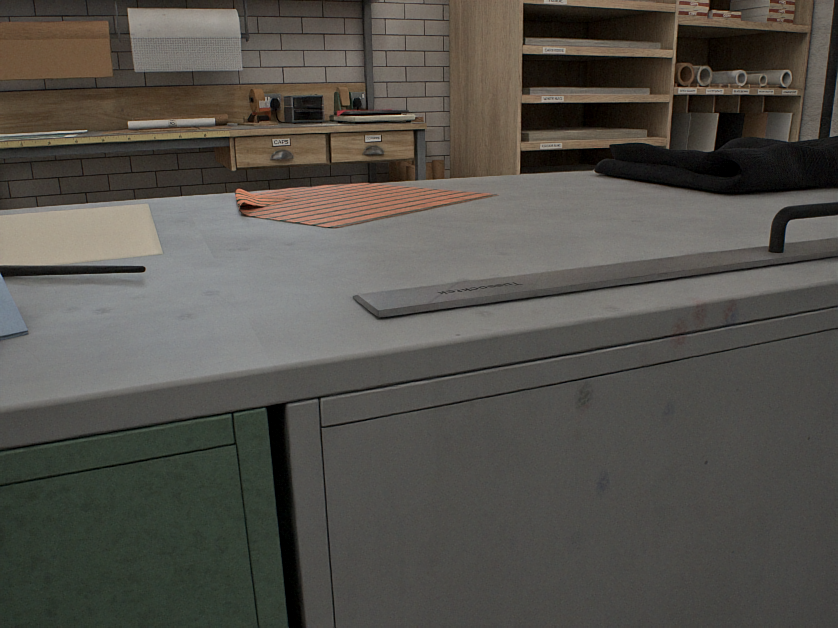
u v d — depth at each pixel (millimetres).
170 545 357
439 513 417
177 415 340
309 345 383
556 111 4292
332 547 395
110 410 327
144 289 506
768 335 486
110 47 3076
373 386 377
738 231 687
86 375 344
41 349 383
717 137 4103
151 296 487
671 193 968
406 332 401
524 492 438
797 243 601
